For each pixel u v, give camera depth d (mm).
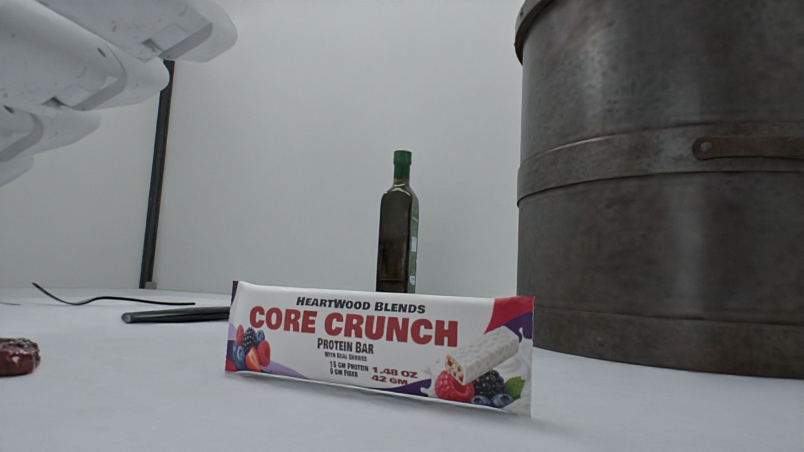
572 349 364
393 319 204
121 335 354
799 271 309
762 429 182
